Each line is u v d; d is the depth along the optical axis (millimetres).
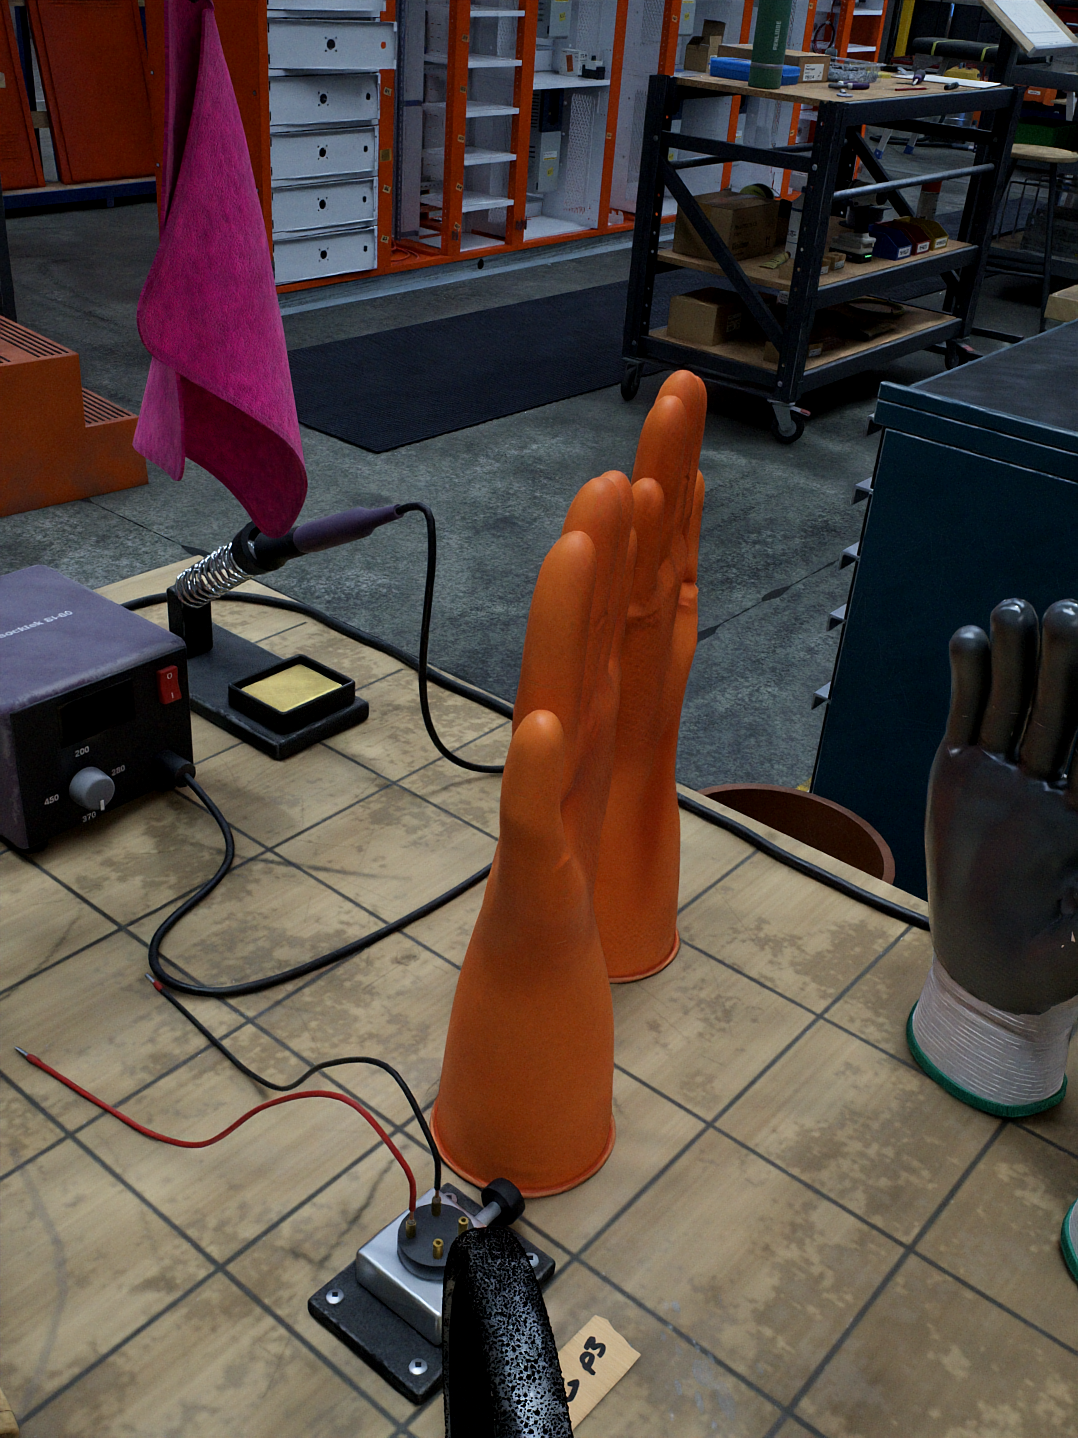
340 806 837
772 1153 625
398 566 3273
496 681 2823
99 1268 549
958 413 1415
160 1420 497
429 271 5659
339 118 4986
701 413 625
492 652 2931
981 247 4820
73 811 776
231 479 768
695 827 844
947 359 5053
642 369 4501
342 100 4965
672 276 6066
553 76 6010
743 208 4227
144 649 781
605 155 6211
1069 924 589
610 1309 549
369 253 5335
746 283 4123
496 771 875
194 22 609
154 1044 656
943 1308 560
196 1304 538
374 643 1012
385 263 5428
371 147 5153
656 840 689
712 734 2699
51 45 6419
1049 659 561
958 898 636
